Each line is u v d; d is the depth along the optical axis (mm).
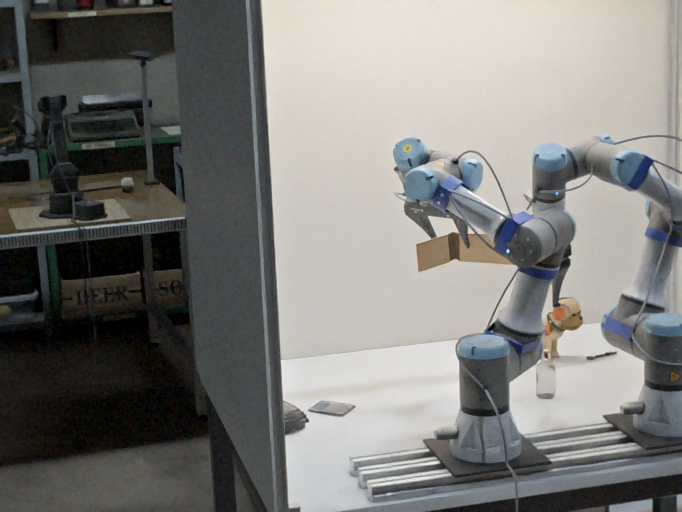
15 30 6465
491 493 2387
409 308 3206
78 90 6626
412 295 3201
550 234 2356
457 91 3121
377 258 3159
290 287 3120
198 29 2584
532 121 3183
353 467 2463
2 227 4992
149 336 6243
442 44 3088
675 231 2569
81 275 6695
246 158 2219
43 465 4878
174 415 5331
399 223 3154
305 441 2643
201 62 2588
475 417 2408
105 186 5575
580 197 3256
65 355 6162
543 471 2419
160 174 6824
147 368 5927
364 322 3185
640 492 2476
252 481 2585
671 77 3241
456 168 2466
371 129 3088
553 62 3165
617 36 3192
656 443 2462
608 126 3235
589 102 3210
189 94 2788
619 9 3178
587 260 3297
